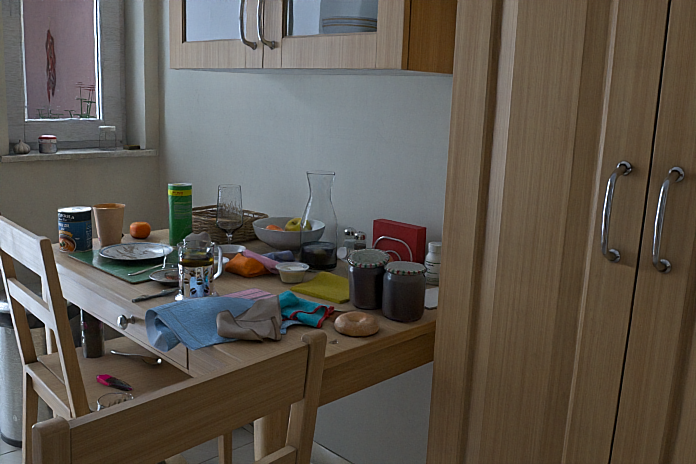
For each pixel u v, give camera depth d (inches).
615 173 35.76
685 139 34.12
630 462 38.36
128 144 107.23
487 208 43.82
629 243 36.95
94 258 67.51
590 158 38.27
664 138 34.89
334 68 56.92
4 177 89.18
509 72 41.19
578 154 38.62
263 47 63.52
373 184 72.68
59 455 25.09
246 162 88.77
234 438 91.29
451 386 47.40
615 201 37.24
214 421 31.32
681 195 34.61
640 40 35.13
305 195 80.98
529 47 39.92
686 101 33.85
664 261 35.51
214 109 92.67
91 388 64.34
